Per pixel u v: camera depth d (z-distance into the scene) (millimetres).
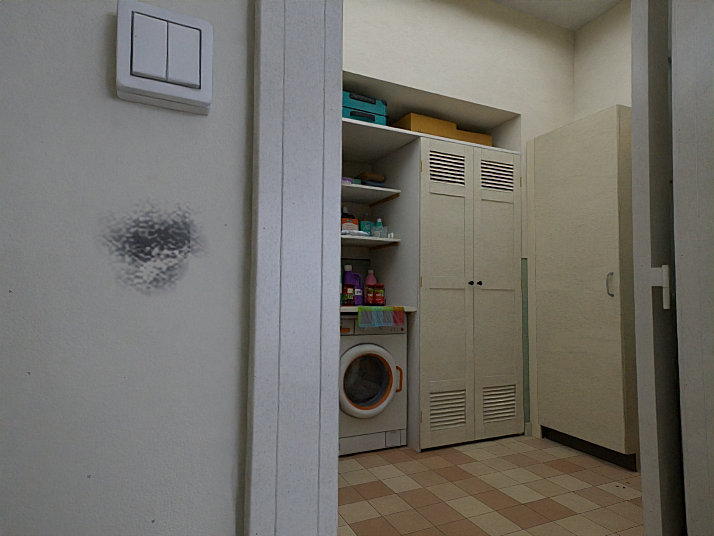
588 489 2247
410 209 2883
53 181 392
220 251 450
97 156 407
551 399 2908
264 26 454
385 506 2027
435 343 2789
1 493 369
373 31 2682
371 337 2731
